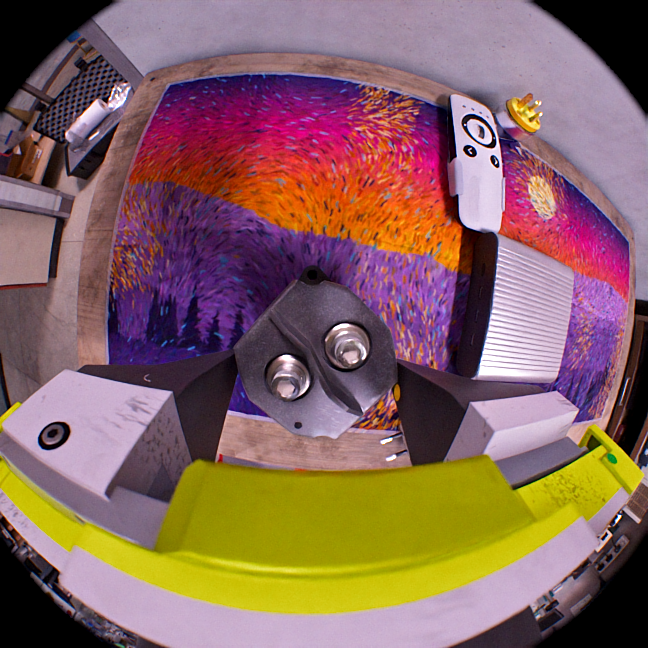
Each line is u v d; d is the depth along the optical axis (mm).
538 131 157
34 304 858
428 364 189
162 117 148
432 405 69
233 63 143
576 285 185
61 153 724
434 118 159
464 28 74
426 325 184
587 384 206
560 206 172
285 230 170
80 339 175
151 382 52
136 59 108
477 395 58
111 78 479
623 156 86
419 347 186
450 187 162
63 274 853
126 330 175
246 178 163
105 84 486
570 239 178
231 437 193
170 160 156
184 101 147
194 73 142
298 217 169
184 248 169
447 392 62
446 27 81
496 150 144
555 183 168
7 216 393
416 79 152
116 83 532
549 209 173
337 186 167
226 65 143
